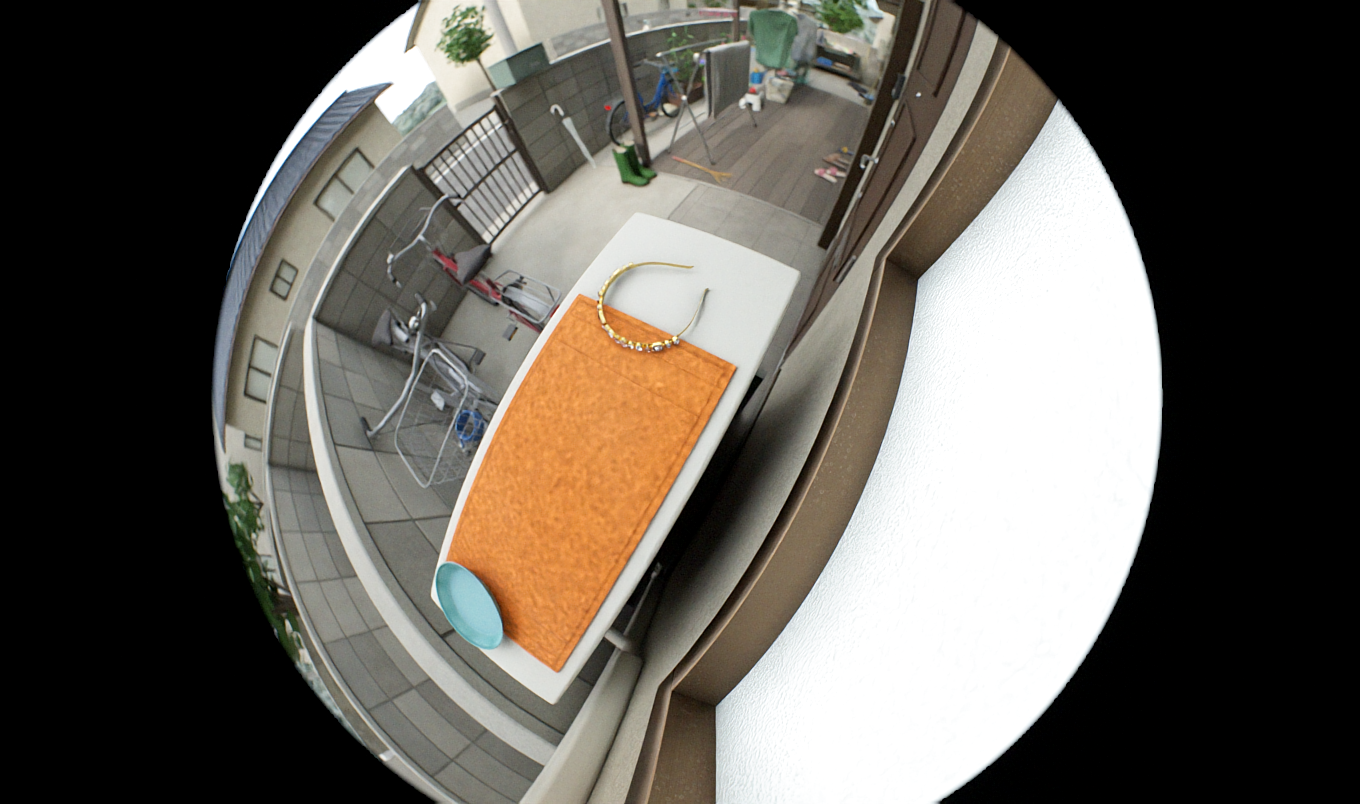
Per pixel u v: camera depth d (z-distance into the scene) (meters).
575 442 0.322
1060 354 0.054
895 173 0.394
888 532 0.160
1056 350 0.057
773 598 0.211
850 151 2.125
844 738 0.057
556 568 0.288
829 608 0.167
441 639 0.294
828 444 0.240
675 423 0.320
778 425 0.661
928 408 0.180
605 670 0.439
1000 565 0.057
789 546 0.222
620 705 0.294
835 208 1.419
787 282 0.356
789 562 0.218
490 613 0.269
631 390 0.332
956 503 0.109
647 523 0.296
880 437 0.236
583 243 1.946
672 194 2.010
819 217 1.872
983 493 0.091
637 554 0.293
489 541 0.299
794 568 0.216
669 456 0.312
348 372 0.780
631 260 0.381
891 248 0.265
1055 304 0.057
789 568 0.217
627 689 0.343
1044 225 0.054
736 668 0.194
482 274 1.036
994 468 0.090
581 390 0.336
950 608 0.071
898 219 0.318
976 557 0.075
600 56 1.310
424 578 0.415
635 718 0.232
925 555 0.112
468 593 0.276
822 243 1.755
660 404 0.326
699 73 2.418
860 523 0.203
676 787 0.065
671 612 0.562
